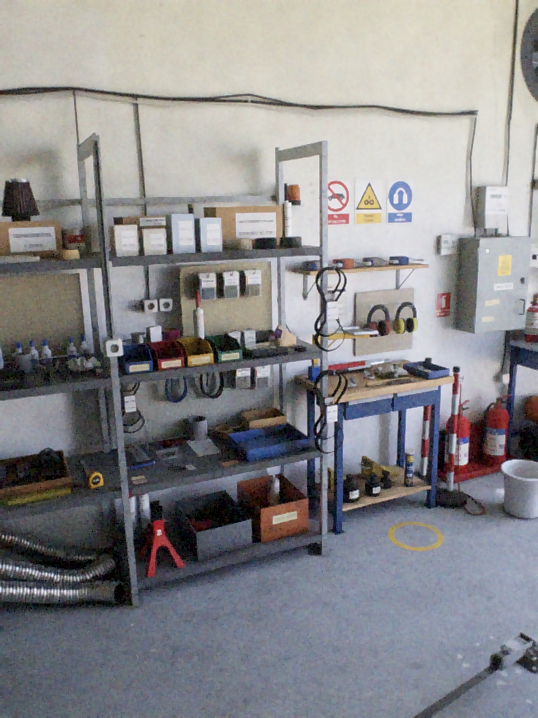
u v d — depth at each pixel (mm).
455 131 3747
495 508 3708
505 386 4398
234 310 3293
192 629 2684
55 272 2943
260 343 3174
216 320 3261
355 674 2396
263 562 3199
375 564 3157
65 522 3144
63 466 2913
